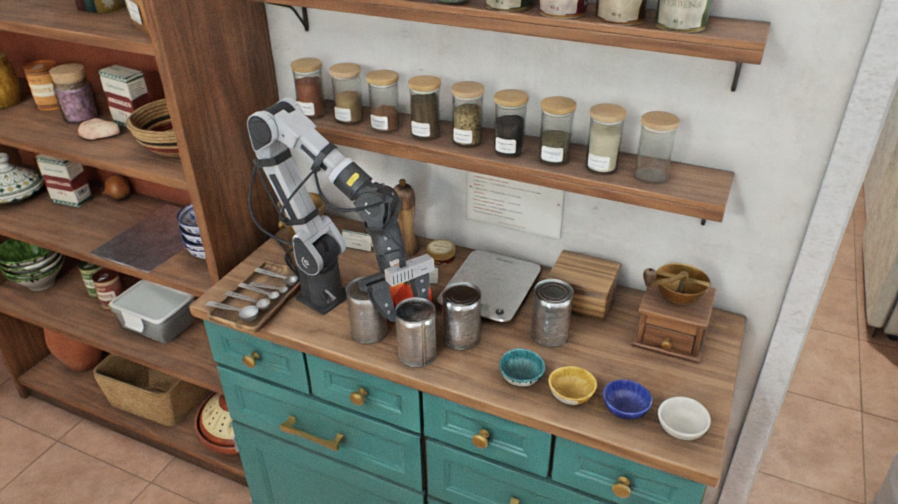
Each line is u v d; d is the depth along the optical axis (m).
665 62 1.272
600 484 1.282
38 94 1.818
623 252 1.518
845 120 1.185
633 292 1.537
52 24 1.458
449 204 1.647
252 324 1.449
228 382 1.635
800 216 1.316
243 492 2.155
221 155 1.549
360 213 1.286
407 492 1.561
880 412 2.401
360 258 1.653
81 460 2.262
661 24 1.129
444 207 1.658
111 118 1.797
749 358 1.524
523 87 1.414
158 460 2.259
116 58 1.843
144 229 1.934
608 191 1.270
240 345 1.545
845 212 1.264
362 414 1.492
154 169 1.562
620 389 1.269
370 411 1.461
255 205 1.701
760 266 1.402
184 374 1.946
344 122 1.522
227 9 1.465
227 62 1.501
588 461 1.273
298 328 1.446
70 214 2.004
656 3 1.226
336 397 1.486
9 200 2.016
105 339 2.069
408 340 1.312
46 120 1.790
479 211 1.615
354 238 1.676
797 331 1.427
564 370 1.296
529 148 1.409
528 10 1.231
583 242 1.547
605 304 1.427
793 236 1.342
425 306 1.328
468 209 1.625
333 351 1.388
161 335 2.028
